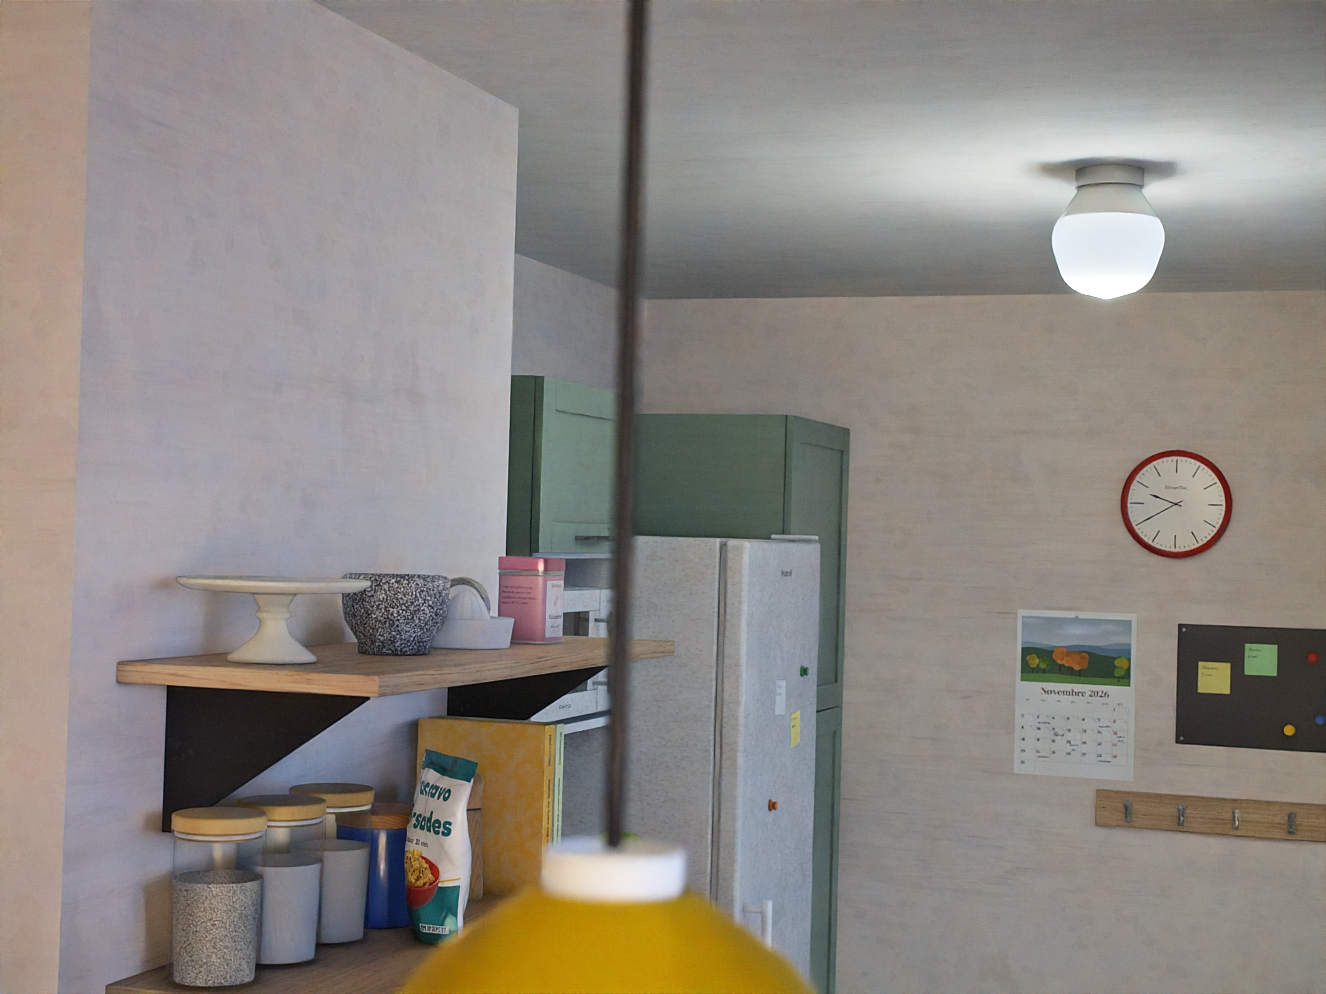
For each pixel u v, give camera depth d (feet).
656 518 16.250
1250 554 16.527
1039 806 17.036
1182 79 9.219
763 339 17.946
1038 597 17.084
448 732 9.106
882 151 11.088
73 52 6.888
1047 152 10.992
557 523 12.913
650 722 14.107
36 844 6.854
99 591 6.979
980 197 12.462
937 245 14.503
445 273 9.489
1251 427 16.551
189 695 7.339
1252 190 11.980
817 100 9.854
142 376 7.192
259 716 7.242
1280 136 10.418
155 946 7.349
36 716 6.868
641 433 16.311
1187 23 8.244
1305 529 16.392
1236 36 8.432
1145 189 12.037
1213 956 16.543
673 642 9.562
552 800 9.039
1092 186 11.343
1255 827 16.397
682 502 16.180
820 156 11.280
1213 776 16.578
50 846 6.836
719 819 13.928
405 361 9.119
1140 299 16.871
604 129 10.702
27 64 6.948
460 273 9.643
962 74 9.231
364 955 7.641
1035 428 17.130
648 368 18.298
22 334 6.927
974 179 11.857
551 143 11.128
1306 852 16.326
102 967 7.047
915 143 10.842
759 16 8.309
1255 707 16.458
